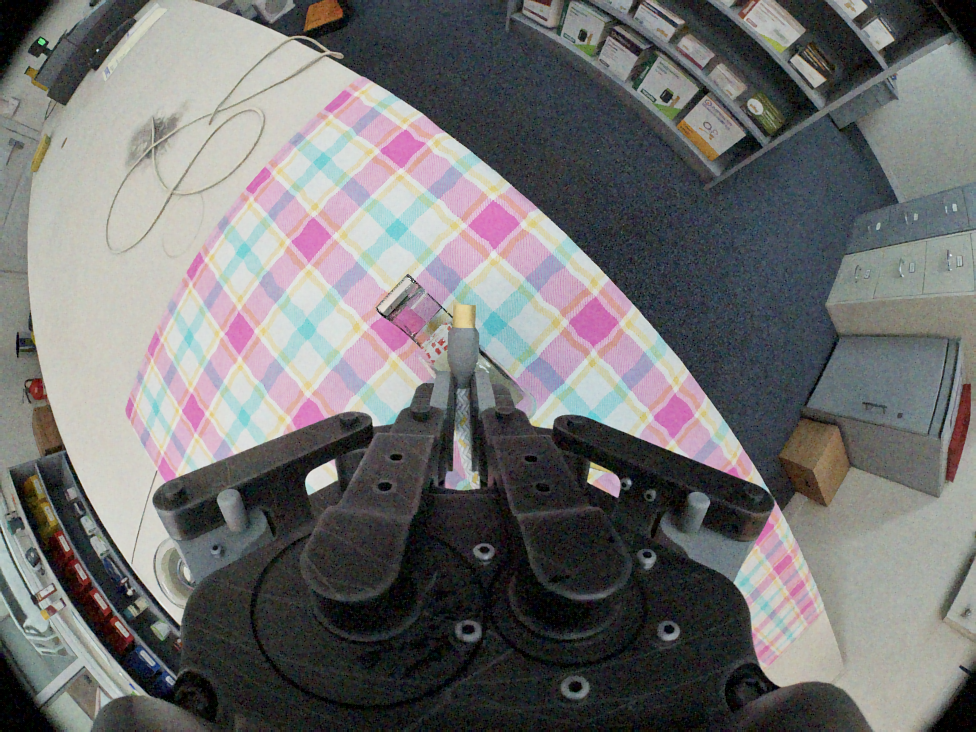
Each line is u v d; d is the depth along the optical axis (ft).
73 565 1.529
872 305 2.893
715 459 0.753
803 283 3.948
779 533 0.778
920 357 1.931
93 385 0.683
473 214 0.707
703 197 3.826
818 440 3.444
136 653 1.748
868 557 2.021
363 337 0.716
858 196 3.922
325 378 0.717
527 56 3.635
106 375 0.686
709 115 2.788
